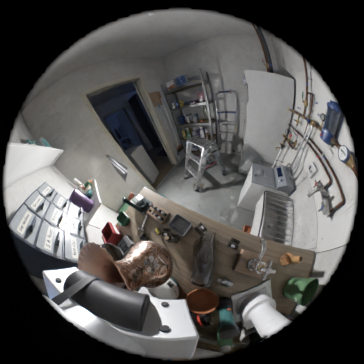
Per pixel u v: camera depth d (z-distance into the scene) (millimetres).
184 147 2191
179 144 1991
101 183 887
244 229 900
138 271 99
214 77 742
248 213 1005
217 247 287
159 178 2049
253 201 838
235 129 1304
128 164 1156
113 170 990
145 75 698
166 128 1518
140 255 140
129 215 521
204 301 143
